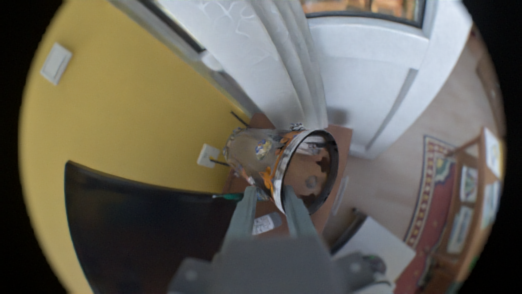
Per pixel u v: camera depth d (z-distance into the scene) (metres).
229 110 0.553
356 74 0.283
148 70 0.254
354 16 0.143
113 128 0.212
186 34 0.334
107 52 0.134
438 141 0.433
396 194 0.558
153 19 0.217
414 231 0.383
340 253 0.401
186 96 0.382
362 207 0.654
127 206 0.116
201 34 0.140
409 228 0.416
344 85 0.345
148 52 0.233
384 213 0.563
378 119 0.402
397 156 0.624
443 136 0.407
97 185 0.078
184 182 0.442
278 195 0.122
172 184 0.401
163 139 0.350
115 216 0.097
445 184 0.324
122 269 0.081
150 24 0.219
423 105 0.179
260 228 0.399
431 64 0.090
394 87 0.239
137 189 0.130
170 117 0.355
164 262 0.163
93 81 0.130
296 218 0.087
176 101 0.358
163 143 0.353
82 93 0.110
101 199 0.082
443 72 0.075
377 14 0.116
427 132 0.511
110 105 0.191
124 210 0.111
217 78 0.515
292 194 0.124
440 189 0.346
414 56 0.110
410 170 0.544
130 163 0.268
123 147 0.245
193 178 0.475
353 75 0.291
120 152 0.238
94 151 0.168
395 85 0.232
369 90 0.307
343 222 0.680
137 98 0.253
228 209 0.312
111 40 0.127
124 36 0.153
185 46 0.354
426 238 0.295
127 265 0.093
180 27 0.304
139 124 0.276
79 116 0.116
